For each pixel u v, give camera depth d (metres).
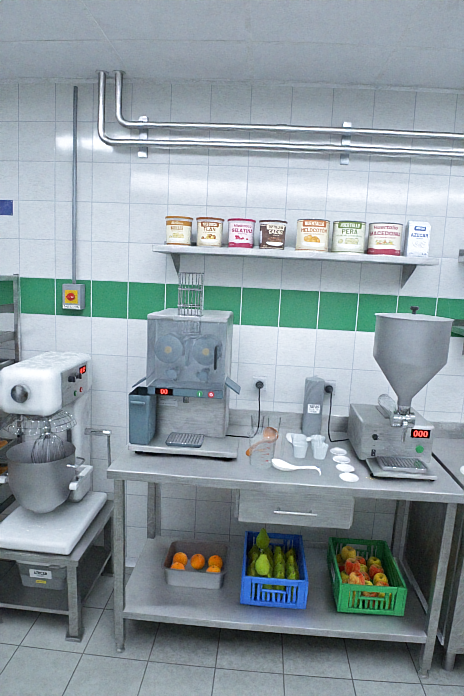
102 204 2.431
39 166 2.421
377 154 2.227
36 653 2.050
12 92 2.368
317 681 1.982
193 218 2.412
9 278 2.375
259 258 2.422
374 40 1.816
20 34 1.880
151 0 1.612
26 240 2.488
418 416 2.202
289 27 1.757
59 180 2.426
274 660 2.089
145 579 2.280
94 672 1.971
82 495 2.460
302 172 2.340
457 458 2.207
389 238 2.148
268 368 2.511
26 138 2.402
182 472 1.922
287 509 1.897
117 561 2.008
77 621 2.128
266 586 2.145
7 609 2.310
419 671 2.030
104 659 2.044
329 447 2.286
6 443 2.537
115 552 2.002
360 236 2.171
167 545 2.407
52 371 2.017
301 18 1.688
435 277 2.378
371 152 2.219
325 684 1.968
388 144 2.290
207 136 2.342
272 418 2.532
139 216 2.428
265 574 2.162
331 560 2.376
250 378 2.527
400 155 2.219
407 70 2.064
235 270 2.440
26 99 2.370
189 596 2.174
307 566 2.448
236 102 2.306
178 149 2.361
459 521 1.925
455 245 2.346
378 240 2.165
